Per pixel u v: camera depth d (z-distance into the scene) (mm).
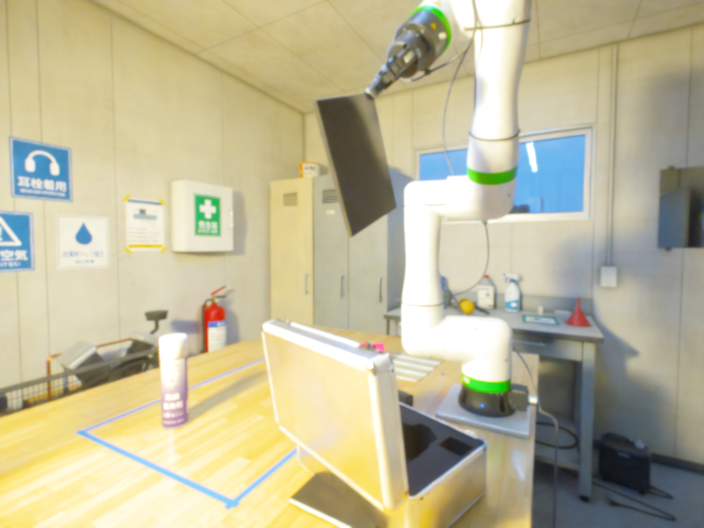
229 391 1130
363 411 486
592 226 2161
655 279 2022
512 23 673
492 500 648
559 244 2250
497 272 2439
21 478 707
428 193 953
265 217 2800
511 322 1972
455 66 2346
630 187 2063
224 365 1375
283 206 2705
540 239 2302
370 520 581
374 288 2347
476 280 2509
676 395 1996
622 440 1895
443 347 972
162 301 2070
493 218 942
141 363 1677
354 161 616
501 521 598
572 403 2247
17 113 1493
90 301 1746
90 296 1745
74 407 1016
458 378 1244
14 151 1487
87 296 1734
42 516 608
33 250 1549
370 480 504
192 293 2243
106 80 1787
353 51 2167
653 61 1992
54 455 784
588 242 2174
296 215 2646
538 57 2232
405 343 1022
